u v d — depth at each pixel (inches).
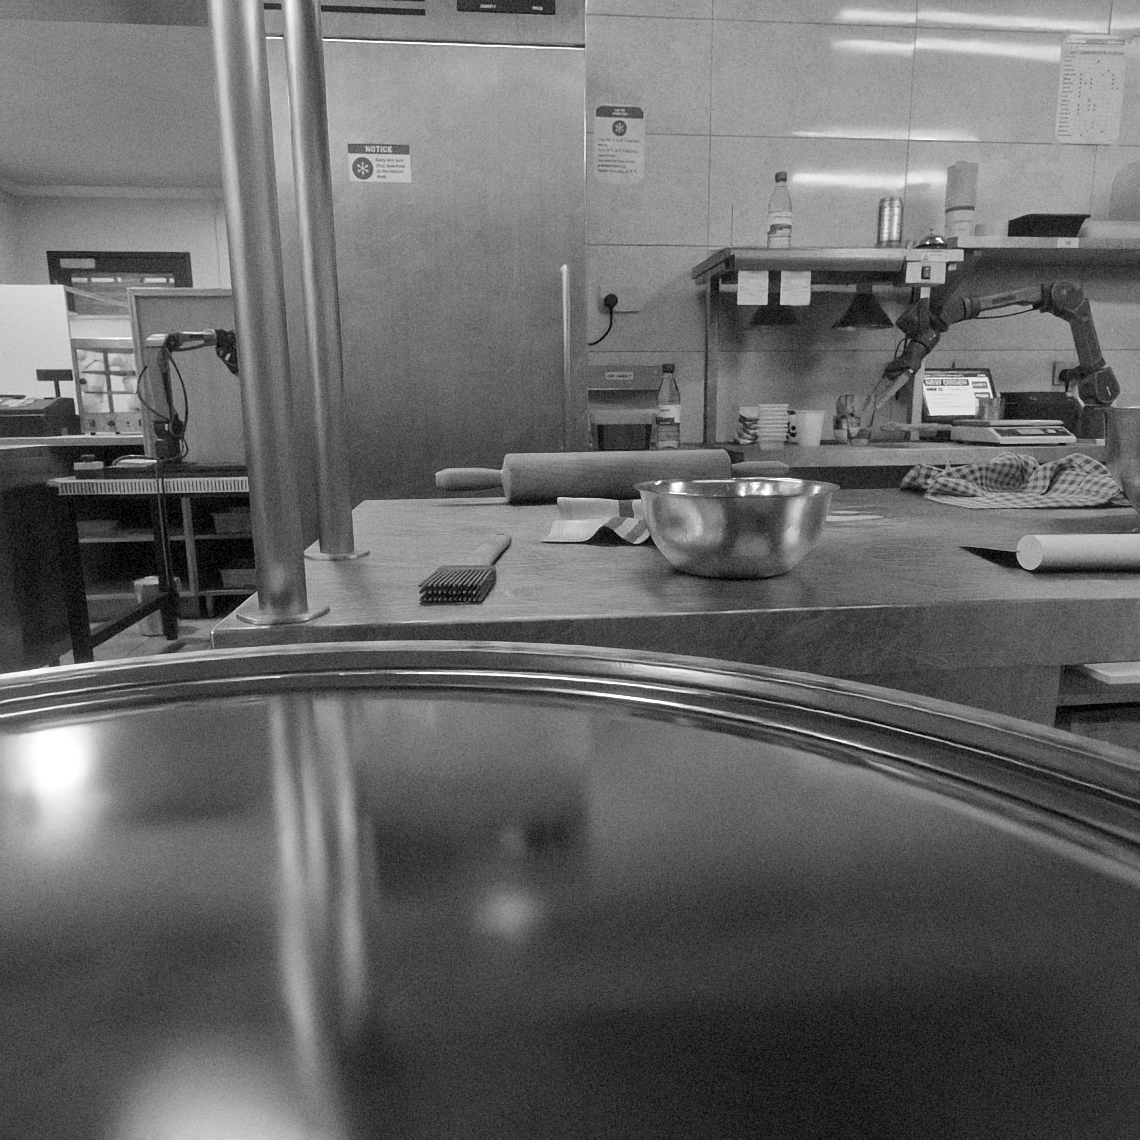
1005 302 83.95
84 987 5.89
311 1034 5.43
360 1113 4.81
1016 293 83.75
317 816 8.34
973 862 7.37
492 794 8.78
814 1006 5.63
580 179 65.46
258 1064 5.18
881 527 28.47
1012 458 37.37
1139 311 103.02
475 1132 4.68
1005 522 29.34
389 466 68.12
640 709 11.20
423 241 65.06
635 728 10.54
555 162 65.01
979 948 6.21
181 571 181.74
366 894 6.99
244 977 5.98
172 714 11.21
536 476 36.22
